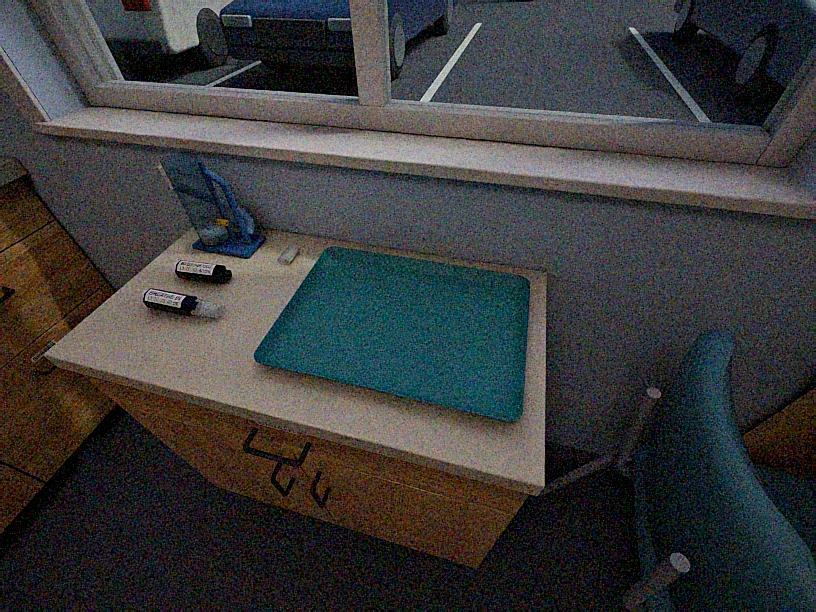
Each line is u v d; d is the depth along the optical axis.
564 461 1.246
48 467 1.124
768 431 0.800
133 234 0.993
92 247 1.091
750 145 0.573
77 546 1.095
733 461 0.406
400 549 1.078
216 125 0.746
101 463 1.266
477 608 0.981
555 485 1.089
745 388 0.803
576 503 1.155
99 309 0.668
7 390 0.988
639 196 0.558
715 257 0.614
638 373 0.859
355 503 0.805
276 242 0.803
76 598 1.009
